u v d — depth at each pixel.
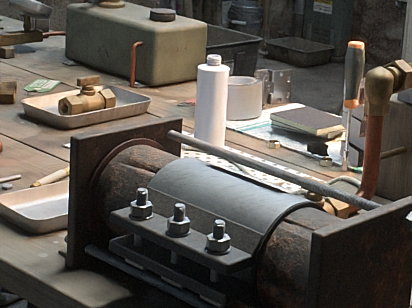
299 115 1.910
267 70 2.115
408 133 1.483
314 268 1.034
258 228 1.127
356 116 1.756
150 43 2.133
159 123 1.349
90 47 2.256
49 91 2.064
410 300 1.287
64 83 2.139
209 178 1.212
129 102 2.011
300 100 5.534
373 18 6.601
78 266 1.292
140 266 1.187
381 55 6.518
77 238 1.281
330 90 5.803
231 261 1.090
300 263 1.088
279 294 1.103
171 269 1.139
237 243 1.127
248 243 1.120
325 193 1.205
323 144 1.830
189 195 1.196
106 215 1.272
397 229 1.126
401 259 1.144
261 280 1.116
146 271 1.235
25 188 1.540
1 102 1.956
